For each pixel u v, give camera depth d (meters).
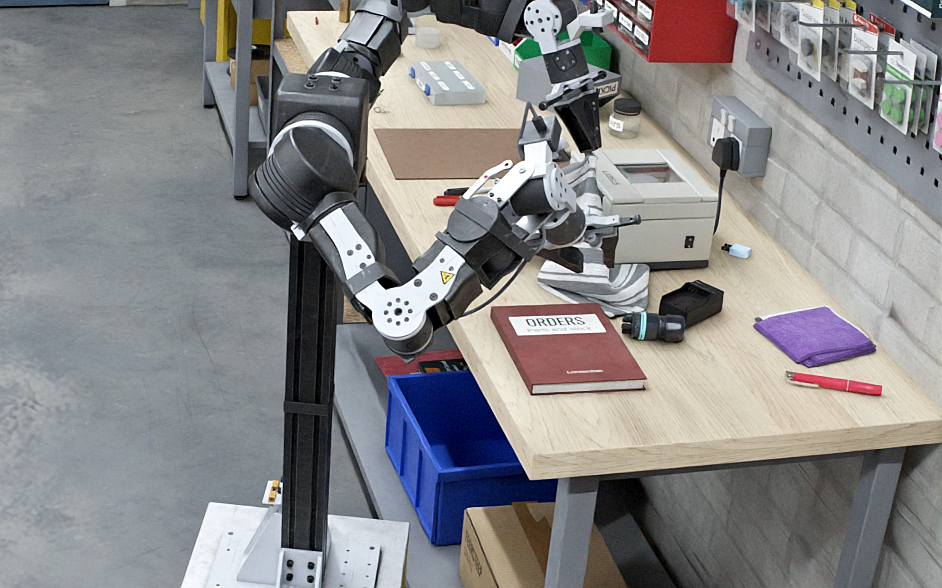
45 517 3.247
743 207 2.675
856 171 2.303
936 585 2.131
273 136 2.002
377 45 2.196
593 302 2.302
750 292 2.379
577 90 2.240
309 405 2.194
